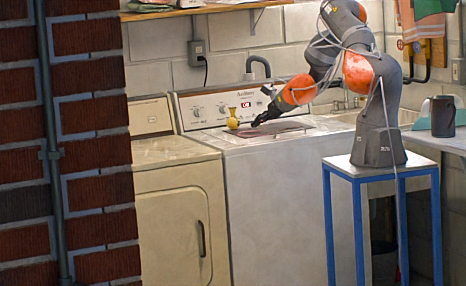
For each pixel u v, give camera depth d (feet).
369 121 16.280
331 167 16.684
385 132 16.092
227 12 19.467
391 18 20.410
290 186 17.557
